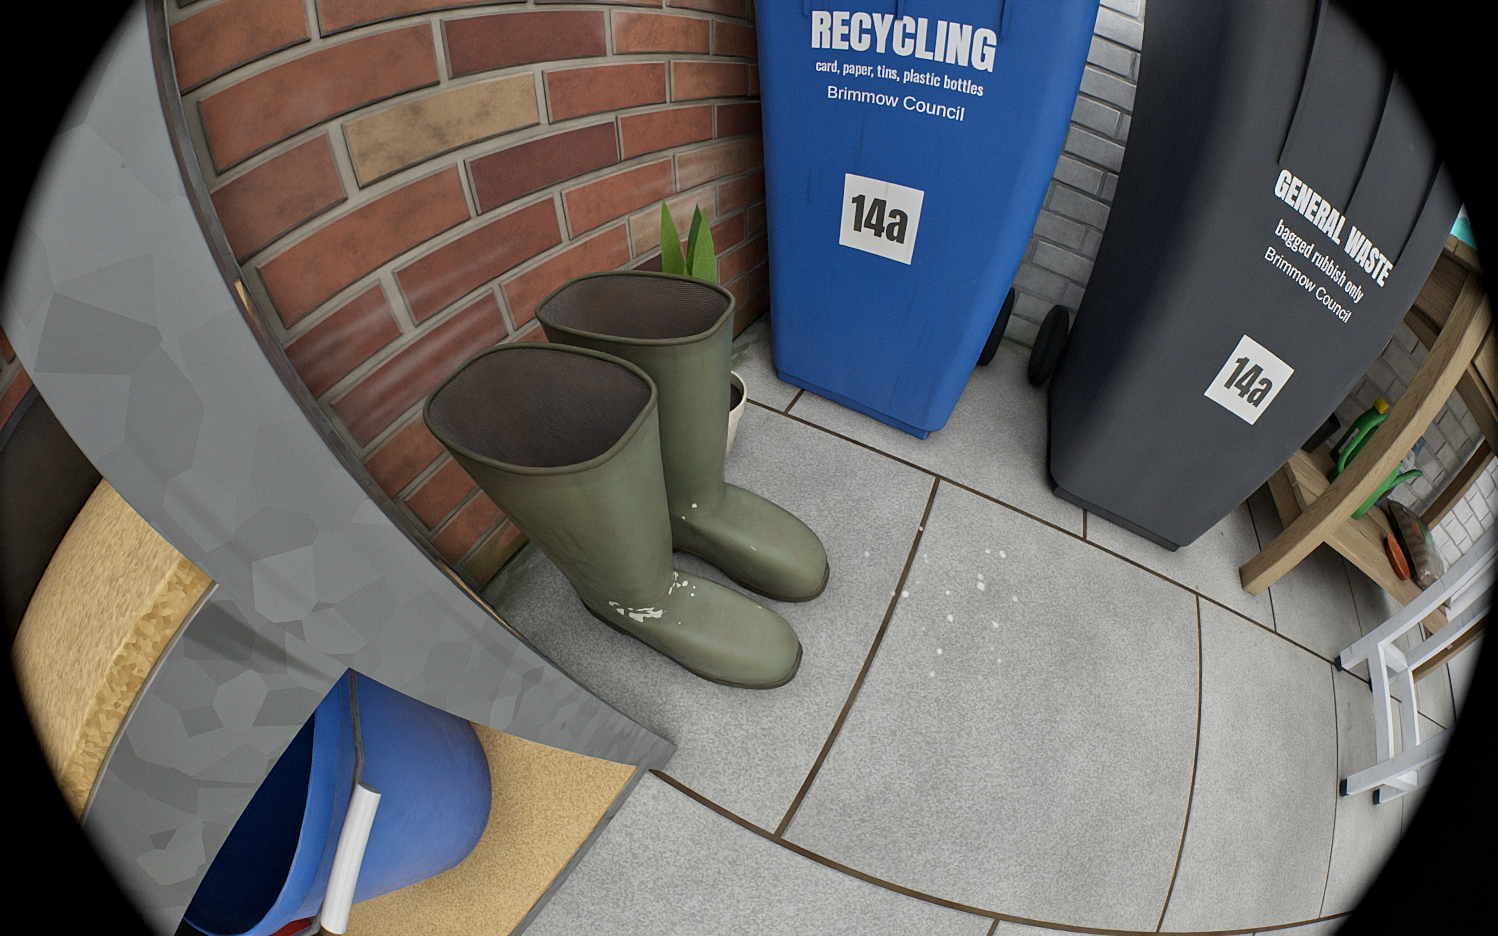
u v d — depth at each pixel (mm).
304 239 212
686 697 482
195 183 102
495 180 352
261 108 121
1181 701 398
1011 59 290
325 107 168
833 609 562
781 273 690
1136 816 304
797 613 560
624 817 377
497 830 269
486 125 308
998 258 473
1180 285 341
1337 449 435
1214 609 488
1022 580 577
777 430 791
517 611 547
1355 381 194
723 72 545
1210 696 386
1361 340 165
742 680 461
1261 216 214
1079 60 253
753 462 739
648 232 598
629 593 384
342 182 219
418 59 210
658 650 494
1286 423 310
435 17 196
